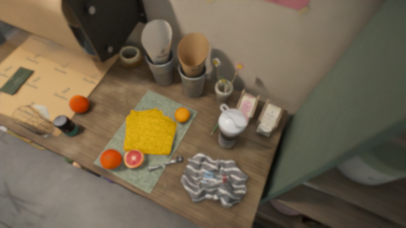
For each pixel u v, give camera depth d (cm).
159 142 94.8
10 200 171.5
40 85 111.7
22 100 107.6
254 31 84.5
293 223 123.0
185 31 99.7
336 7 66.2
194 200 85.2
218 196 83.5
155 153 94.4
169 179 91.5
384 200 62.4
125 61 113.8
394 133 35.1
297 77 93.8
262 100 116.3
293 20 74.7
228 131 79.8
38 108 105.1
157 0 92.4
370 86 45.6
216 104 108.2
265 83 104.9
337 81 66.4
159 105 107.0
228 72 109.7
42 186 176.3
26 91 109.9
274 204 123.3
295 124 96.4
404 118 32.2
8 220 165.3
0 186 176.1
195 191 86.7
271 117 98.2
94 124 102.4
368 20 65.5
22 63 117.7
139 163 89.8
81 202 171.3
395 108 35.0
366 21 65.9
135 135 96.5
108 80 113.8
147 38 95.5
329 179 64.7
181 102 108.5
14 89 108.9
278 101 111.5
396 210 61.2
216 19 87.4
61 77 114.1
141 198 173.0
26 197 172.6
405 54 38.5
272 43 85.4
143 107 106.4
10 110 105.0
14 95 108.8
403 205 61.9
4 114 104.0
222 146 97.1
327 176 65.1
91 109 105.9
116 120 103.5
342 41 73.6
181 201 87.7
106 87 111.8
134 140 95.3
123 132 100.3
